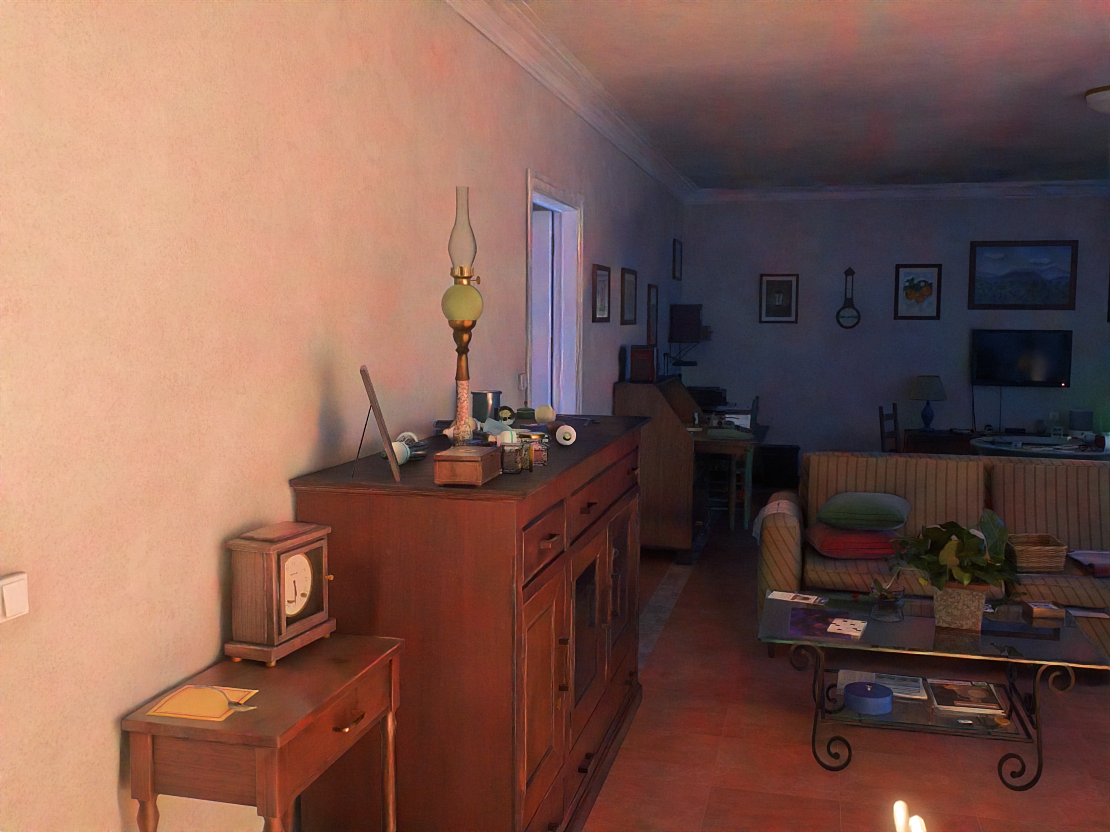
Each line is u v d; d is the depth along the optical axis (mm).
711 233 9338
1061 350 8590
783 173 8146
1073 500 4703
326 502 2434
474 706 2384
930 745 3647
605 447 3120
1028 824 3082
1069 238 8632
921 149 6942
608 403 6214
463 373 2687
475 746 2392
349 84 2713
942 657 4593
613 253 6241
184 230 2027
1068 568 4389
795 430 9296
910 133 6343
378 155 2902
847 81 4956
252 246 2271
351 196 2743
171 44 1971
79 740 1773
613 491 3458
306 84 2488
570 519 2864
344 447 2742
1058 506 4711
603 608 3362
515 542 2329
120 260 1844
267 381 2348
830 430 9223
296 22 2433
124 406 1865
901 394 9053
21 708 1640
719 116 5843
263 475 2342
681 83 5022
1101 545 4634
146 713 1858
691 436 6305
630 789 3293
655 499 6285
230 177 2179
